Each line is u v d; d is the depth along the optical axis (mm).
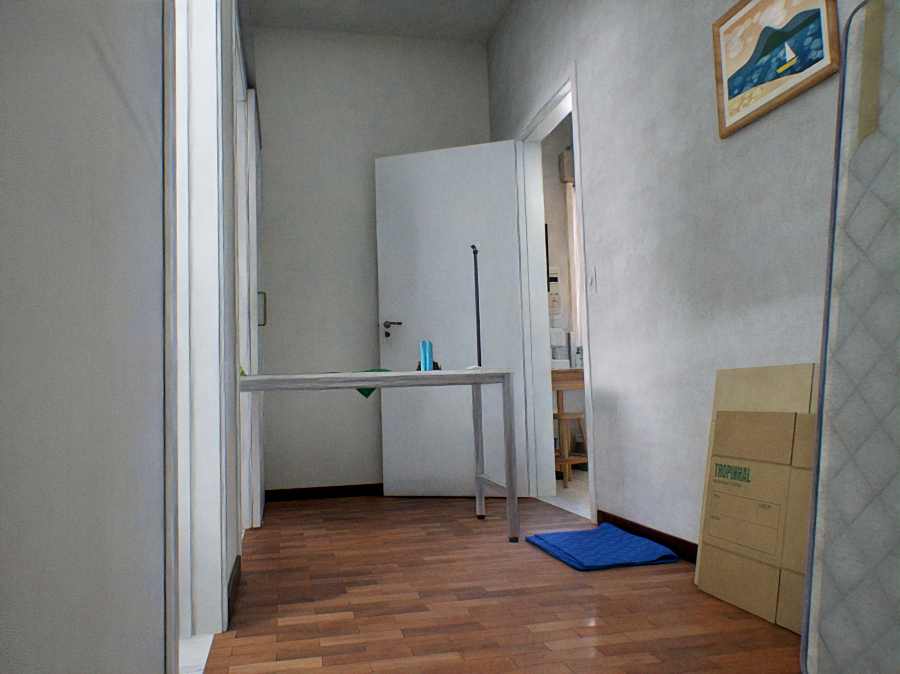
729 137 2355
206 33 2100
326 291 4713
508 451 3071
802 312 2037
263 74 4737
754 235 2238
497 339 4401
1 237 470
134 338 885
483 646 1808
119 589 785
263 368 4589
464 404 4436
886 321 1340
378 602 2226
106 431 739
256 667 1718
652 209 2851
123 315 826
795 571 1861
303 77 4792
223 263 2079
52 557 562
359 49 4889
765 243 2188
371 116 4870
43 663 537
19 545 493
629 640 1816
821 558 1413
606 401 3285
